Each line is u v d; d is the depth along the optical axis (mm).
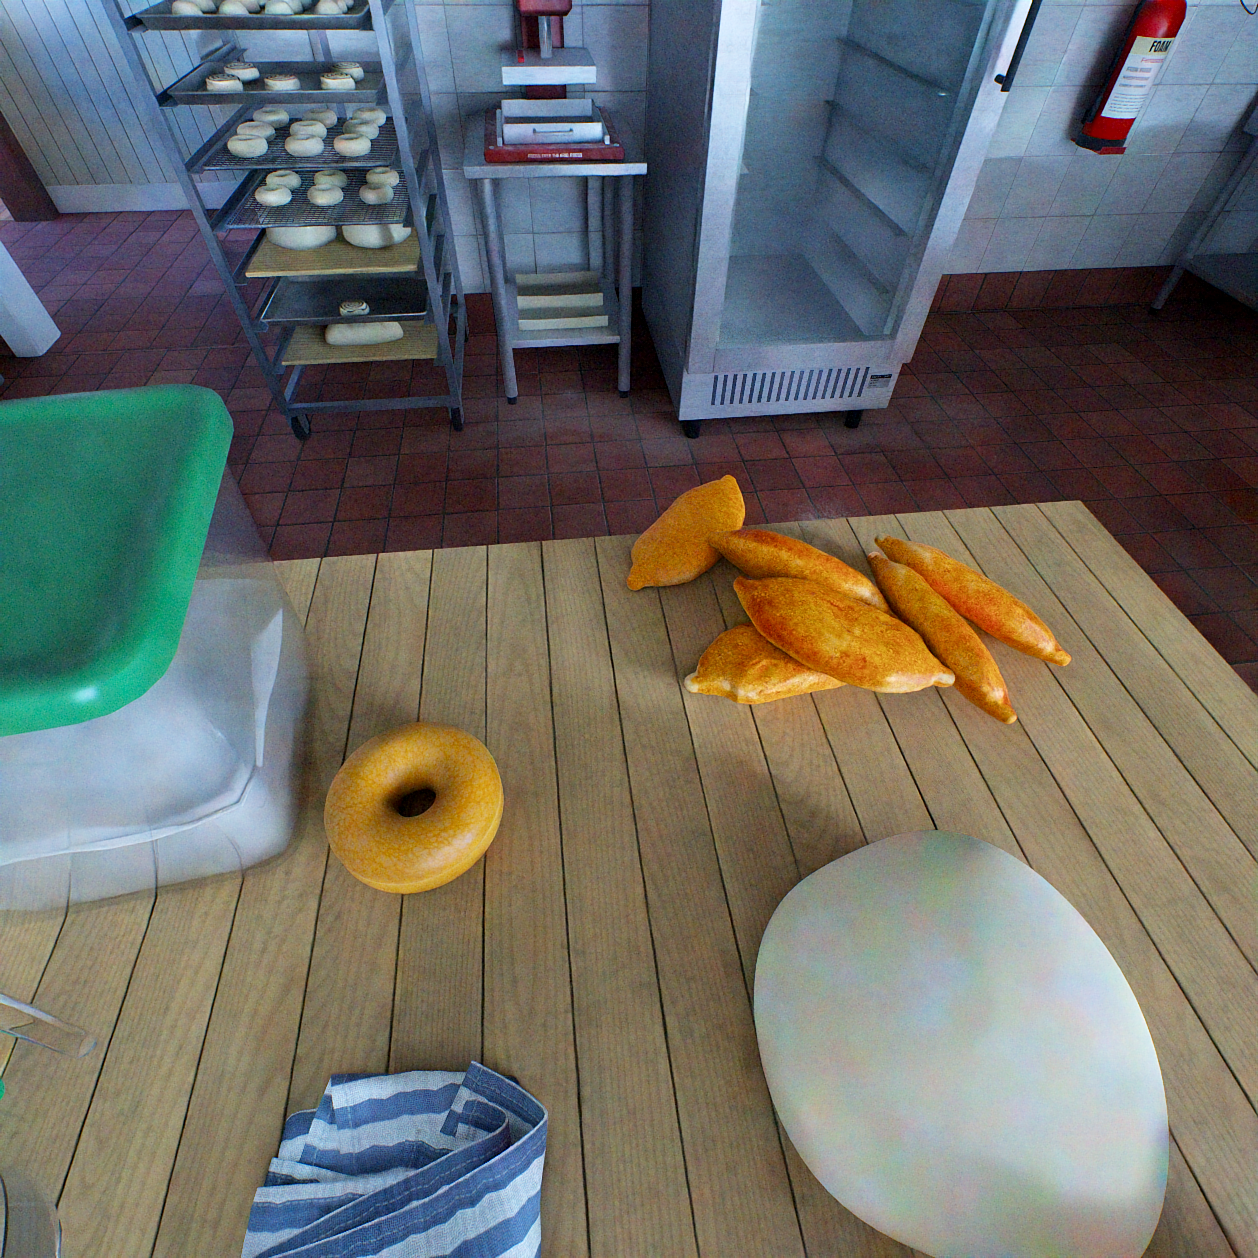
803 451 2156
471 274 2476
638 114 2168
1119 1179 232
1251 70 2298
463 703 427
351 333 1977
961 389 2426
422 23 1935
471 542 1849
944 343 2655
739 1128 286
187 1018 310
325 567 506
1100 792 392
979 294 2797
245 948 330
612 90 2112
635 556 493
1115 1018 261
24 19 2914
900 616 437
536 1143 258
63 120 3188
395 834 327
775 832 373
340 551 1818
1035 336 2708
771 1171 277
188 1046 302
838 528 544
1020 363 2557
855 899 295
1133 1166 234
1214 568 1825
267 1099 290
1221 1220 269
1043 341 2679
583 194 2323
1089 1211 227
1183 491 2047
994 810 384
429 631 466
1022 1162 232
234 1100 290
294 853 361
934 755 407
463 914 342
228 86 1492
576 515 1930
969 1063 247
